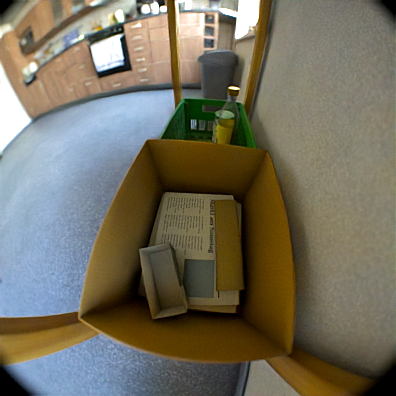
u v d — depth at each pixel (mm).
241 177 360
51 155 808
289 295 129
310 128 196
